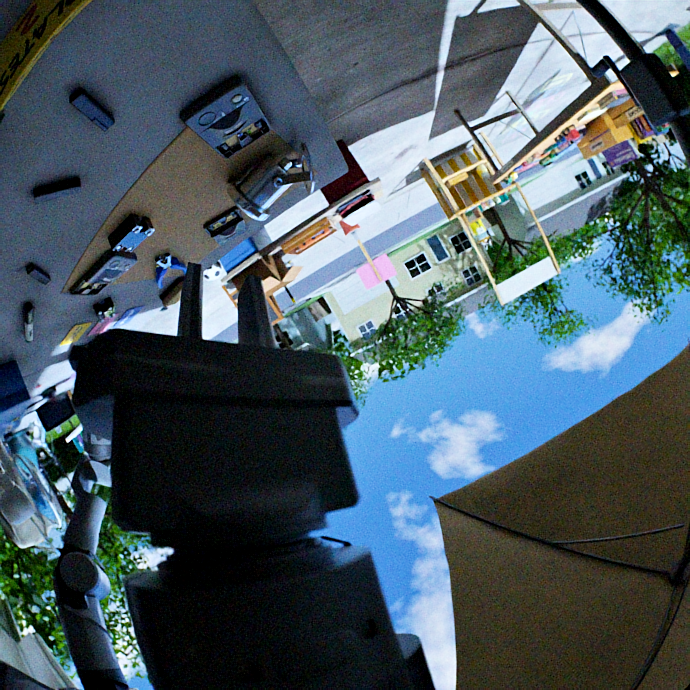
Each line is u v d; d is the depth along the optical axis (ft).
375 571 0.245
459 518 4.014
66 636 0.545
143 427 0.240
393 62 3.749
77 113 0.459
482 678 1.309
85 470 1.519
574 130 3.296
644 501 2.184
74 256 1.045
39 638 4.375
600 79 1.793
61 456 21.488
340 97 4.347
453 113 6.810
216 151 1.047
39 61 0.223
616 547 2.074
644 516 2.042
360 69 3.699
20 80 0.189
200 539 0.203
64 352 1.882
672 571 1.130
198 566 0.193
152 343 0.288
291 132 1.250
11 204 0.512
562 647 1.267
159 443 0.241
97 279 1.294
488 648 1.635
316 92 3.928
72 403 0.237
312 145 1.478
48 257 0.892
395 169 9.998
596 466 3.079
